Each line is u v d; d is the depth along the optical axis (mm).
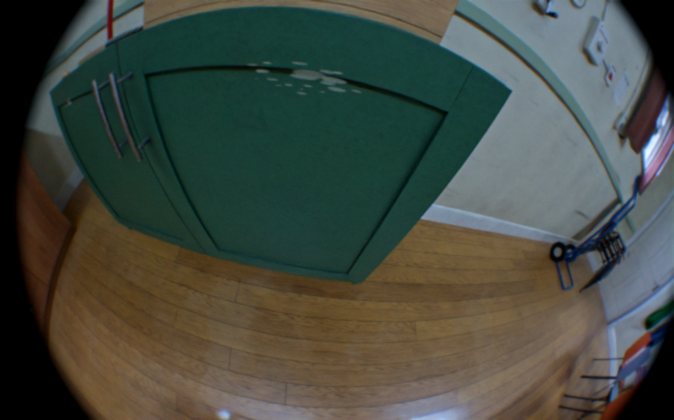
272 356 522
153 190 330
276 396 433
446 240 1039
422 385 546
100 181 301
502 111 576
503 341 703
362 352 604
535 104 513
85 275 313
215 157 280
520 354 655
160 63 135
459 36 404
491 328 746
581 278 1222
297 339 584
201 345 457
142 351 324
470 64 161
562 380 492
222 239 504
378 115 232
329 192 343
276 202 368
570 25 194
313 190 340
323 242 481
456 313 774
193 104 203
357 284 772
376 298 752
